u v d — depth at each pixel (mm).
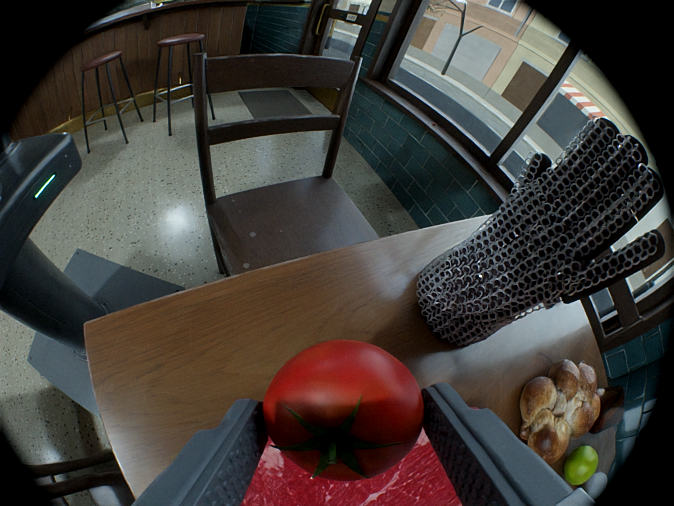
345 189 1440
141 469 127
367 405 66
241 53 2782
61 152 194
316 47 1677
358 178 1524
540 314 309
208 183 557
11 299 193
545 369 262
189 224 1098
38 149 161
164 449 143
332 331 225
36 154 156
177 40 814
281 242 607
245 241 586
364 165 1616
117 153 1230
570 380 188
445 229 330
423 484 156
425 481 158
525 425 204
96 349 162
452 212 1175
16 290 201
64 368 440
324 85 478
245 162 1380
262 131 519
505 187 921
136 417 148
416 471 162
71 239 892
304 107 1906
